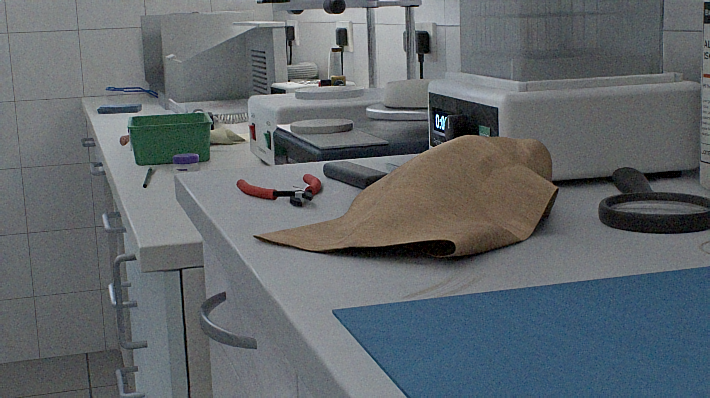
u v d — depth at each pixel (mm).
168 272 1113
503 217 719
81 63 3109
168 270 1119
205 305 902
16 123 3085
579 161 886
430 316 539
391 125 1361
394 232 674
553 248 682
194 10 3176
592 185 903
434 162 735
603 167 892
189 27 2593
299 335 532
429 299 570
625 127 891
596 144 887
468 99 940
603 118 885
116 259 1438
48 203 3149
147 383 1551
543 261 650
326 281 623
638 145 897
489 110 891
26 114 3089
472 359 472
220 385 1043
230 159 1708
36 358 3216
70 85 3110
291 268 657
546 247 686
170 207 1309
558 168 882
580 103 877
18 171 3109
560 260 651
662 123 899
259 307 640
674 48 1165
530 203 718
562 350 479
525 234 712
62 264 3191
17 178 3112
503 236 683
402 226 679
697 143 911
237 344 819
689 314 525
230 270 743
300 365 535
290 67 2452
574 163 885
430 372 457
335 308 567
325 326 535
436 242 702
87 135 3148
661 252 661
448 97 992
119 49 3133
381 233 674
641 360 462
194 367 1136
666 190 867
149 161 1675
